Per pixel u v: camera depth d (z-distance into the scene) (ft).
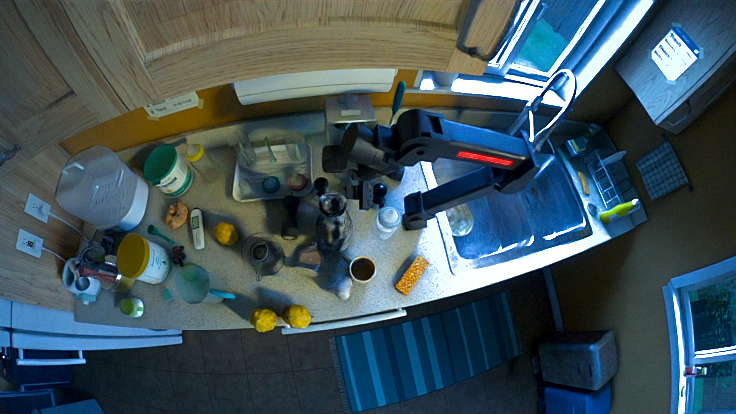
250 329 4.439
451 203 1.907
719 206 1.325
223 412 3.600
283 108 2.397
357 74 1.286
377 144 1.255
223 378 3.918
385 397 4.227
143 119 1.855
